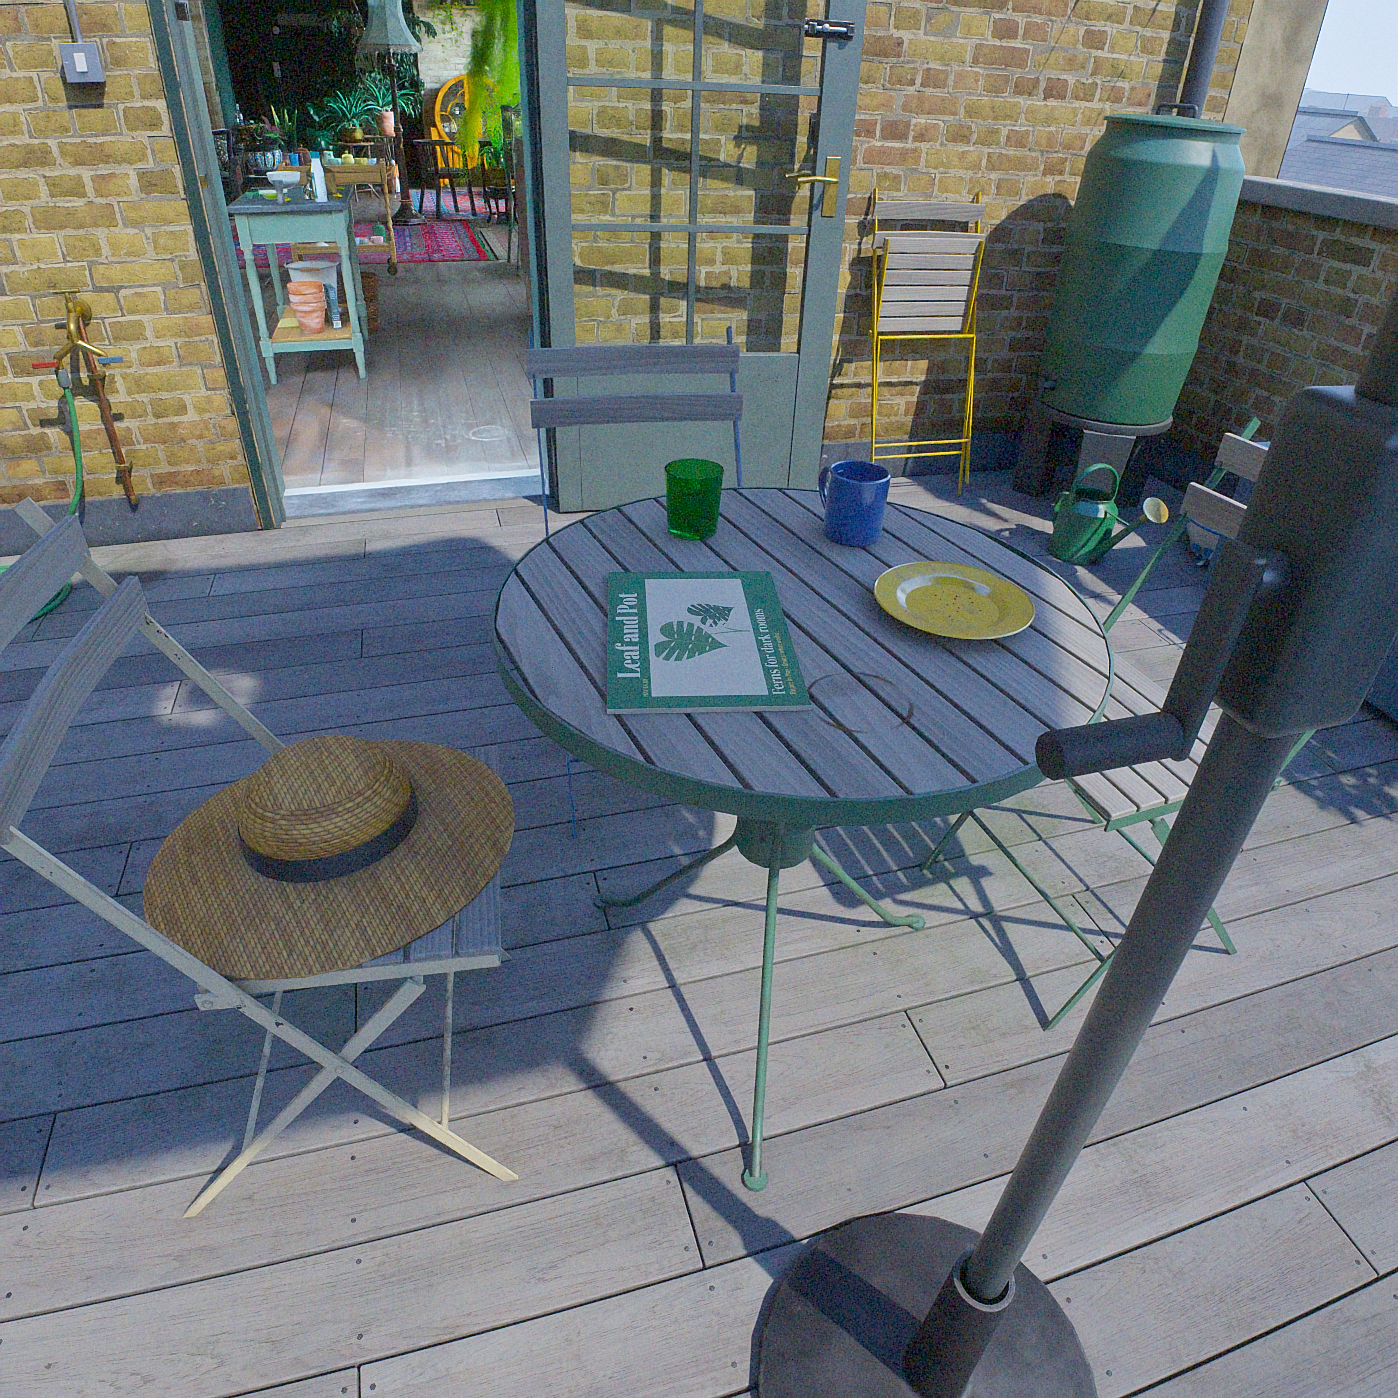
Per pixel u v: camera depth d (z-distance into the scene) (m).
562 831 1.770
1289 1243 1.151
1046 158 2.933
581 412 1.679
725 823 1.808
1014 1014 1.453
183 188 2.302
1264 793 0.472
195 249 2.390
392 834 1.019
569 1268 1.110
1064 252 2.840
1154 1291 1.102
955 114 2.775
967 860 1.745
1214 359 3.235
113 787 1.816
